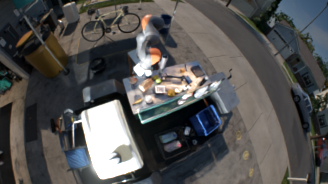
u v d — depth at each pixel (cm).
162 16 285.7
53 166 103.9
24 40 75.4
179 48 300.6
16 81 124.2
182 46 308.0
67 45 232.5
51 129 129.1
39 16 153.5
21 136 91.8
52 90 169.1
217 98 153.3
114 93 153.2
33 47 92.8
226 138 208.4
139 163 83.8
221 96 148.6
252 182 159.2
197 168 170.1
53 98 163.1
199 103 174.2
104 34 254.8
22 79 143.4
